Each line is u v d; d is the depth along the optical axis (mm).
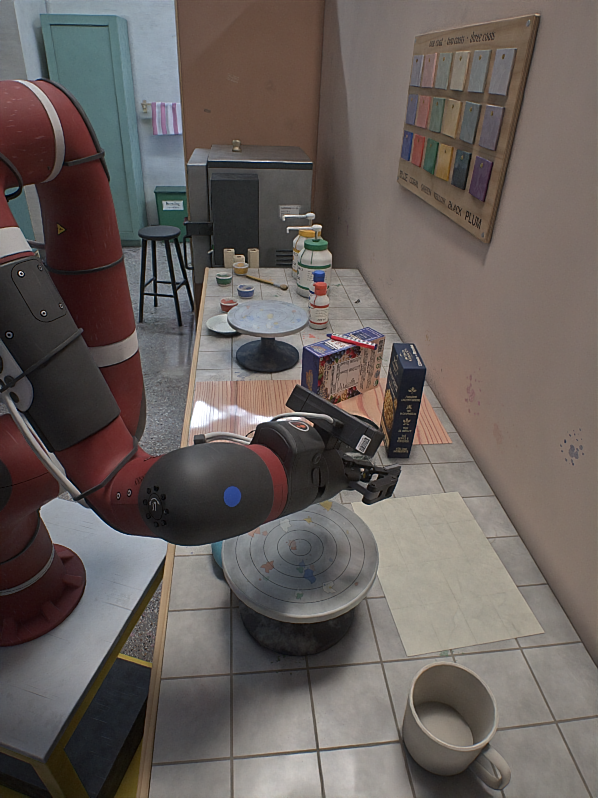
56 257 627
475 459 1039
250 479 470
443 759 530
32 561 786
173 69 4710
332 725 604
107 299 659
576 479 719
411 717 546
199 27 2573
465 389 1079
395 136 1497
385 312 1659
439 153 1133
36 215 4535
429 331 1277
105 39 4132
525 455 852
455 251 1108
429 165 1195
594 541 682
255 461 486
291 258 2493
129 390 739
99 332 672
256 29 2605
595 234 664
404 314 1468
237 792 541
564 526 748
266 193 2314
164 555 961
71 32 4077
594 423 678
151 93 4799
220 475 452
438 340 1220
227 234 2226
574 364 718
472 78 958
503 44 849
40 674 758
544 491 798
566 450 741
